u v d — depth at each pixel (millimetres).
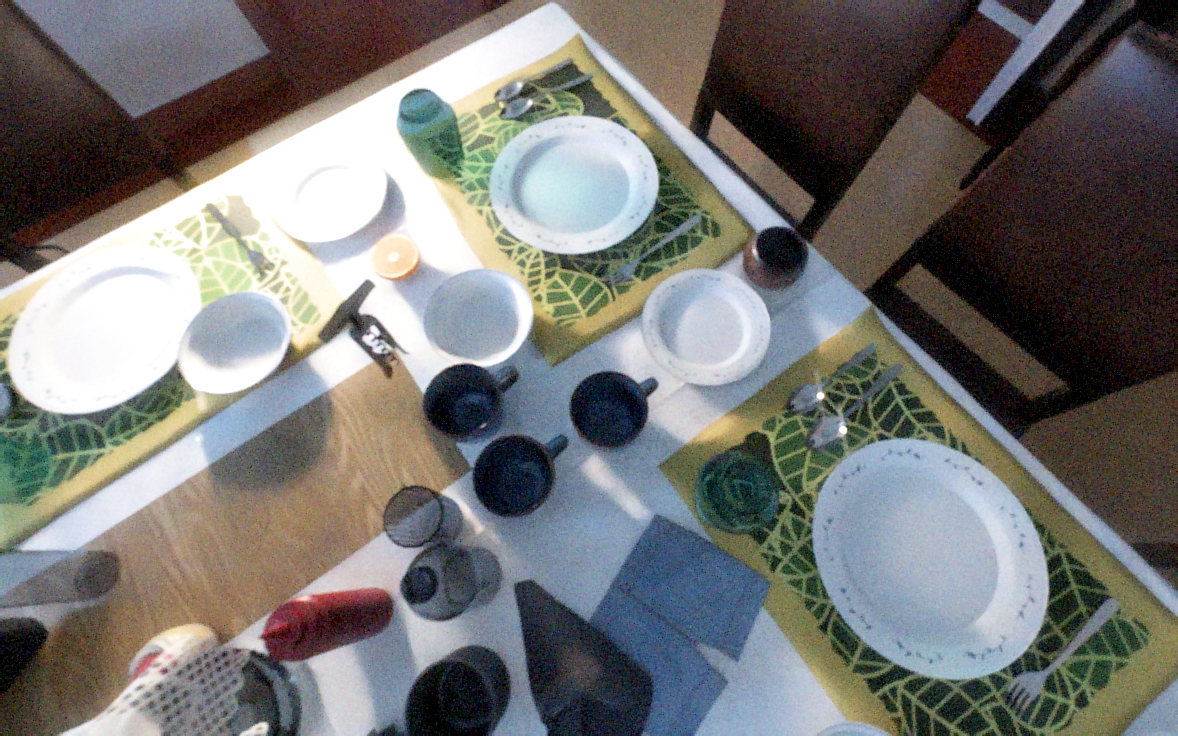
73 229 1746
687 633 583
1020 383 1469
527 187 808
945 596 589
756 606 593
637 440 670
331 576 622
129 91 1713
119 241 799
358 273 770
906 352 700
